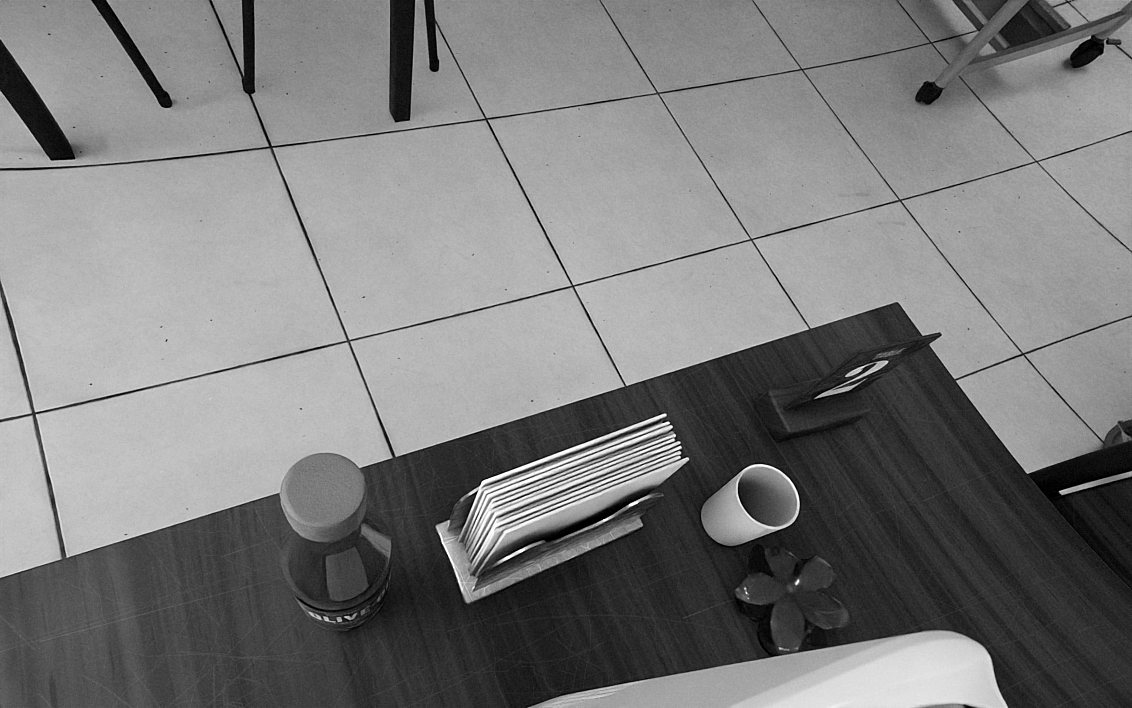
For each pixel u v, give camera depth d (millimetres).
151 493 1115
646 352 1460
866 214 1806
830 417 507
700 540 464
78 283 1247
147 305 1256
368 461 1216
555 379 1379
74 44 1473
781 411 500
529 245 1518
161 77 1490
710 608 444
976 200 1921
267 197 1418
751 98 1915
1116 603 514
